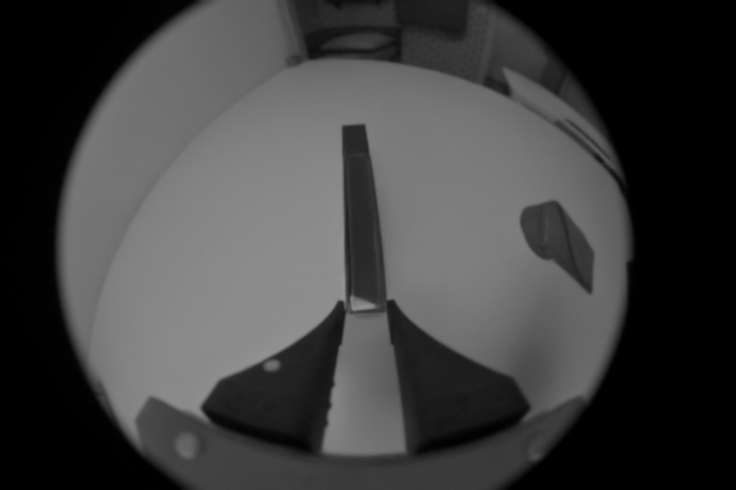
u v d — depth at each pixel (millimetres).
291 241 212
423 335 68
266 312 185
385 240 199
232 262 211
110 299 221
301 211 225
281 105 346
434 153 239
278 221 224
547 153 228
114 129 165
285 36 385
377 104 302
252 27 281
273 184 249
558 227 166
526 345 135
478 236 188
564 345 120
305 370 53
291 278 196
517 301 155
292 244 210
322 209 222
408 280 181
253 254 212
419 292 175
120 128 178
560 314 136
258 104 371
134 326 193
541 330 136
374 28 1106
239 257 213
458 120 269
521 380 122
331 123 289
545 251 164
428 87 326
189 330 184
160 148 300
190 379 160
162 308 199
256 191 248
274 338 174
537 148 234
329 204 224
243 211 238
